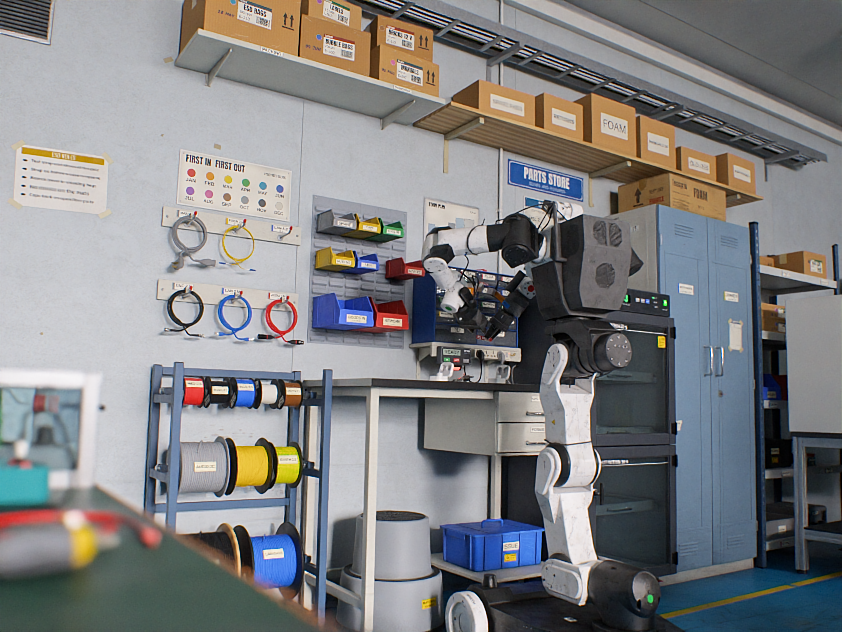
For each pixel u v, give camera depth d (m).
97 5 2.605
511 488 3.349
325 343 2.998
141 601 0.429
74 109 2.536
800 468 3.665
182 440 2.652
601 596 2.125
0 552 0.465
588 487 2.440
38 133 2.465
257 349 2.839
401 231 3.045
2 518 0.677
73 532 0.499
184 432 2.658
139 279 2.615
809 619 2.817
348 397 3.038
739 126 4.362
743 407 3.774
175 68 2.747
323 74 2.801
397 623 2.520
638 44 4.197
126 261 2.595
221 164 2.814
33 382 0.926
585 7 4.011
